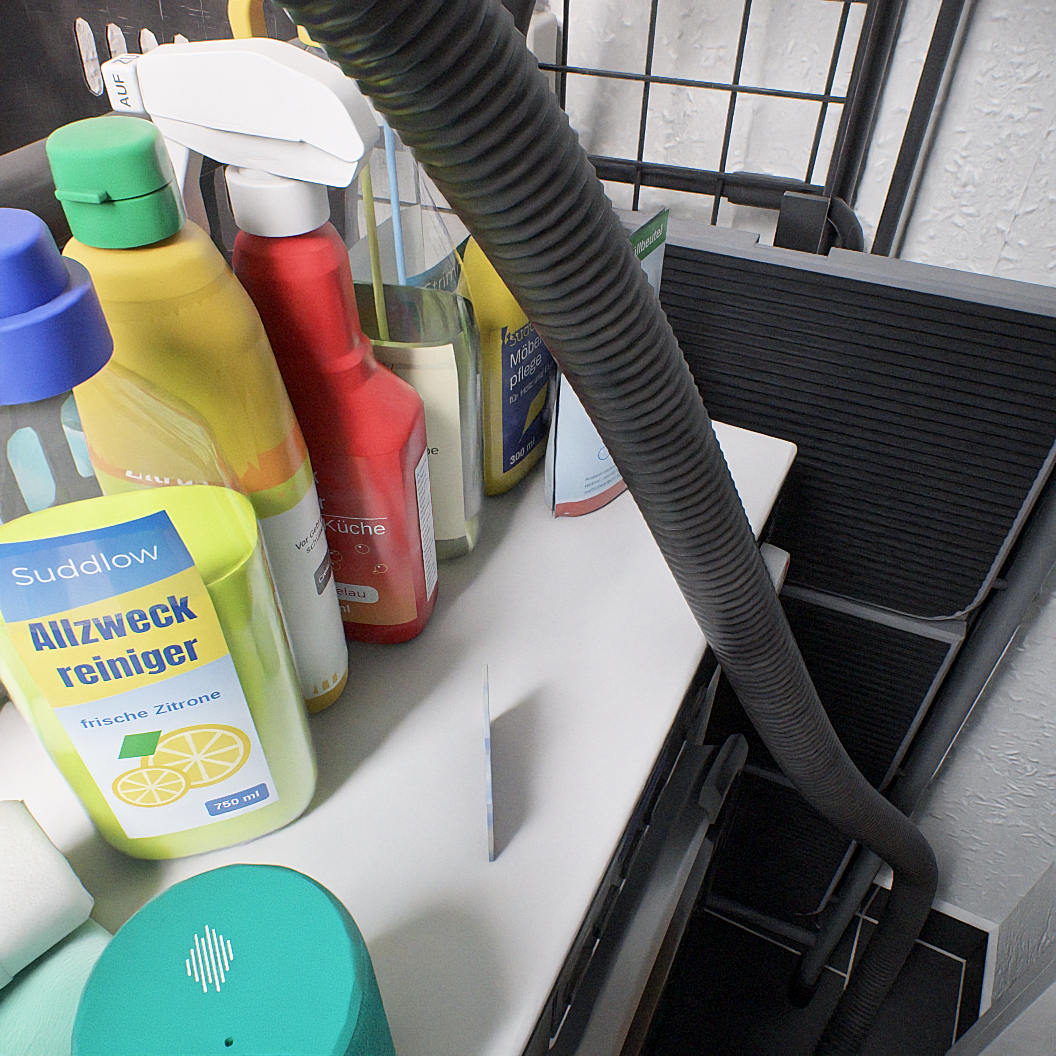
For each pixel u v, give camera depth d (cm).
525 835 38.1
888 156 63.1
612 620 47.0
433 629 46.5
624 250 27.0
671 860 50.7
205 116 30.2
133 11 57.6
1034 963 89.3
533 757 40.9
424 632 46.3
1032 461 56.5
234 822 35.8
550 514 53.1
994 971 105.5
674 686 43.9
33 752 40.8
